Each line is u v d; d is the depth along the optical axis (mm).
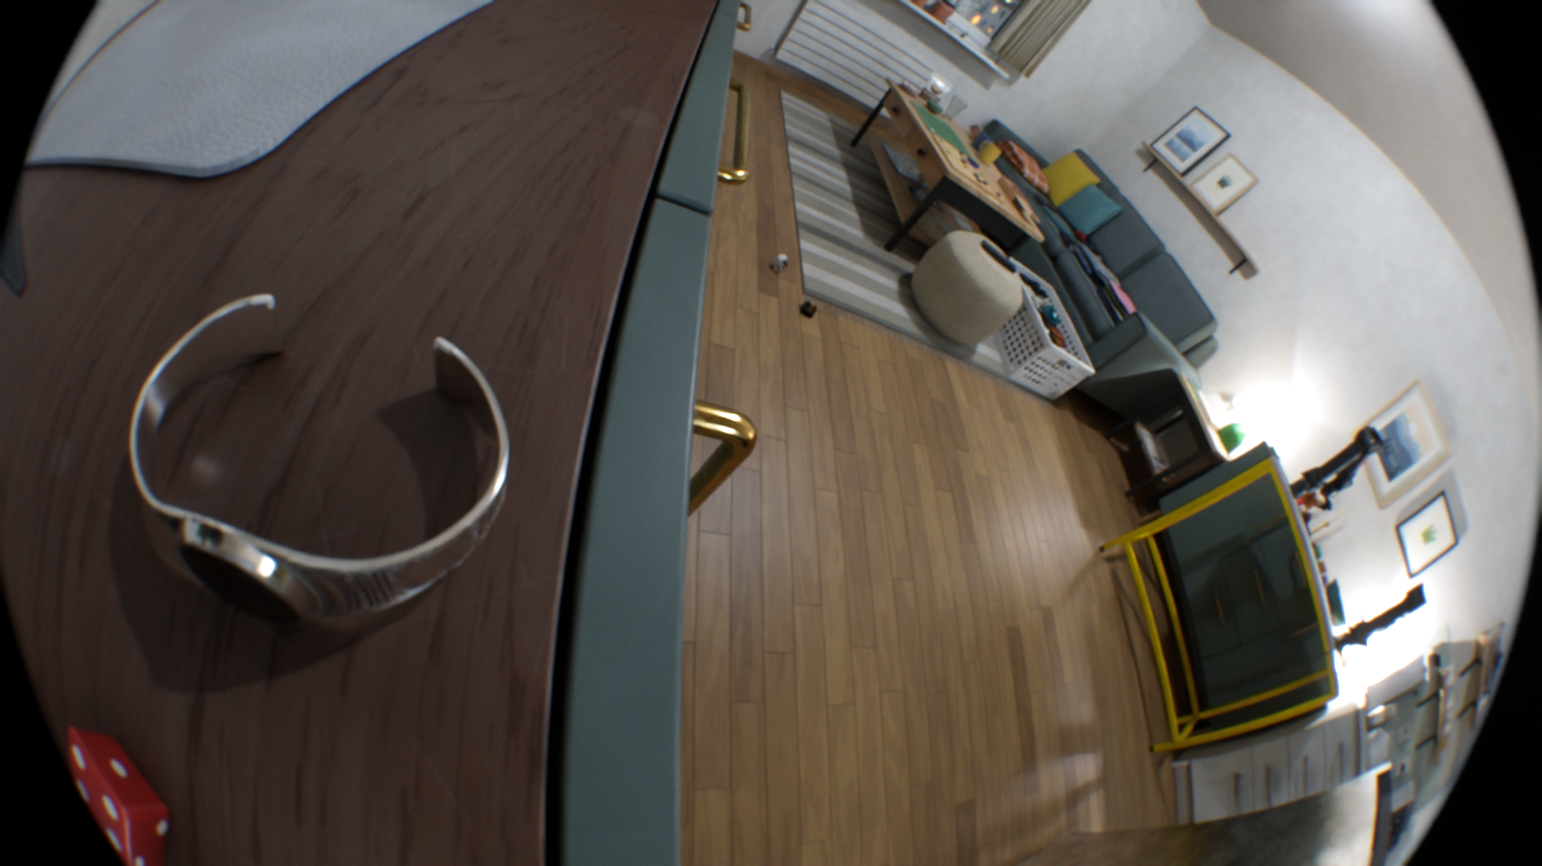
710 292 1319
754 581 946
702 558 921
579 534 76
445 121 100
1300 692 928
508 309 83
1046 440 1836
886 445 1334
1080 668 1259
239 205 60
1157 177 2398
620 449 83
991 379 1842
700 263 118
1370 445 769
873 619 1024
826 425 1263
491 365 76
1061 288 2158
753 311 1360
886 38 2400
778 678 858
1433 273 666
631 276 108
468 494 64
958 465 1448
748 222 1591
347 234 72
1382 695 609
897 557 1148
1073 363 1819
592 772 54
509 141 107
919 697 966
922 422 1468
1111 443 2238
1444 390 644
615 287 98
